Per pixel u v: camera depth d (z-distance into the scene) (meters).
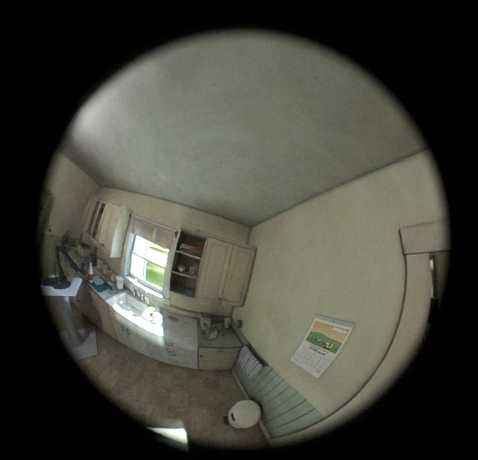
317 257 0.533
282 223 0.982
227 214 1.414
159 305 0.927
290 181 0.598
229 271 1.161
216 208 1.295
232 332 1.042
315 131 0.173
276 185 0.685
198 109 0.142
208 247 1.104
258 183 0.718
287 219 0.923
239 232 1.615
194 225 1.363
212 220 1.474
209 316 1.091
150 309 0.702
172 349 0.432
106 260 0.475
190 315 1.108
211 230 1.453
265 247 1.154
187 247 1.060
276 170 0.545
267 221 1.269
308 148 0.295
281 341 0.459
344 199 0.373
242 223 1.626
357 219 0.284
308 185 0.561
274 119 0.202
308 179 0.511
